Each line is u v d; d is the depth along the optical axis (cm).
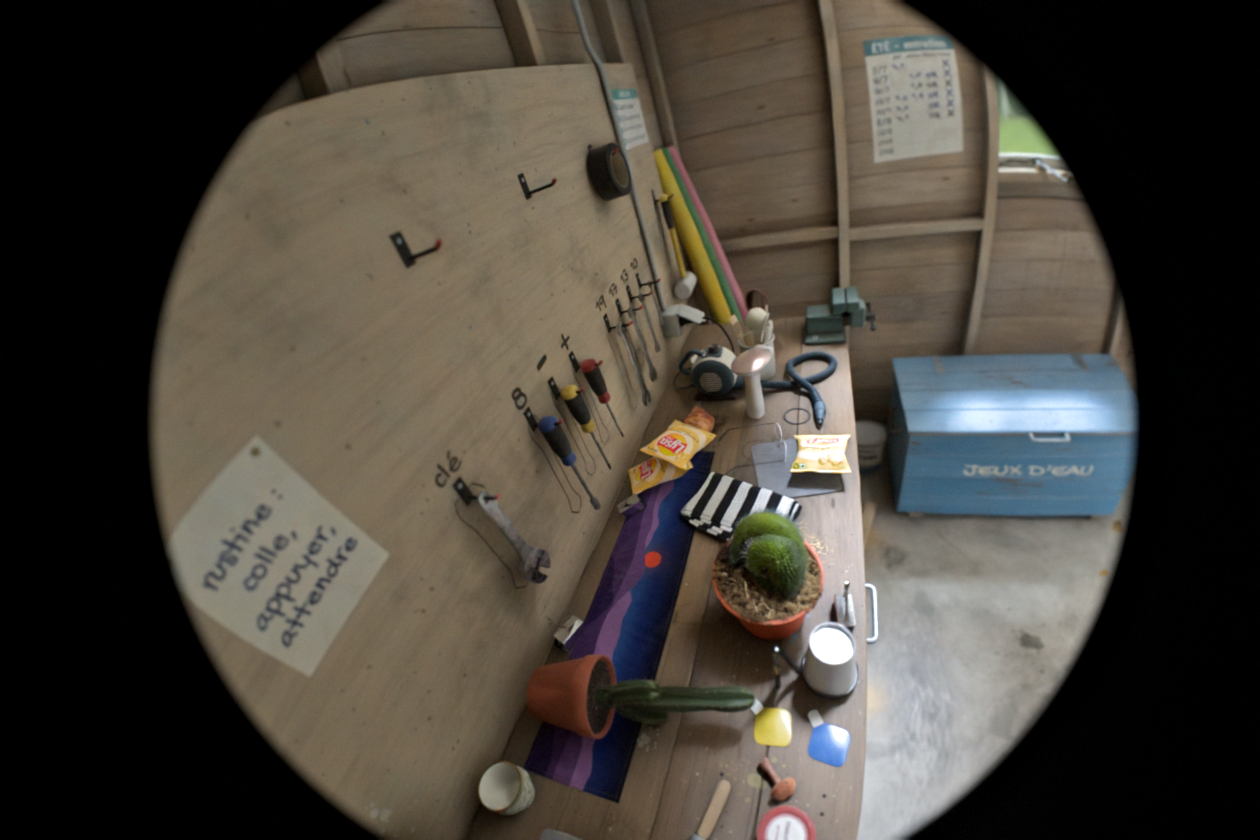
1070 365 141.3
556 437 71.8
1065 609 121.6
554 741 63.4
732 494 91.4
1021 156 121.7
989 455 137.9
